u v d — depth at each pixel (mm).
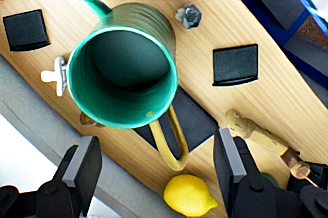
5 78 368
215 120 351
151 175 375
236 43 338
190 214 309
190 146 345
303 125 338
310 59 912
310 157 341
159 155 369
